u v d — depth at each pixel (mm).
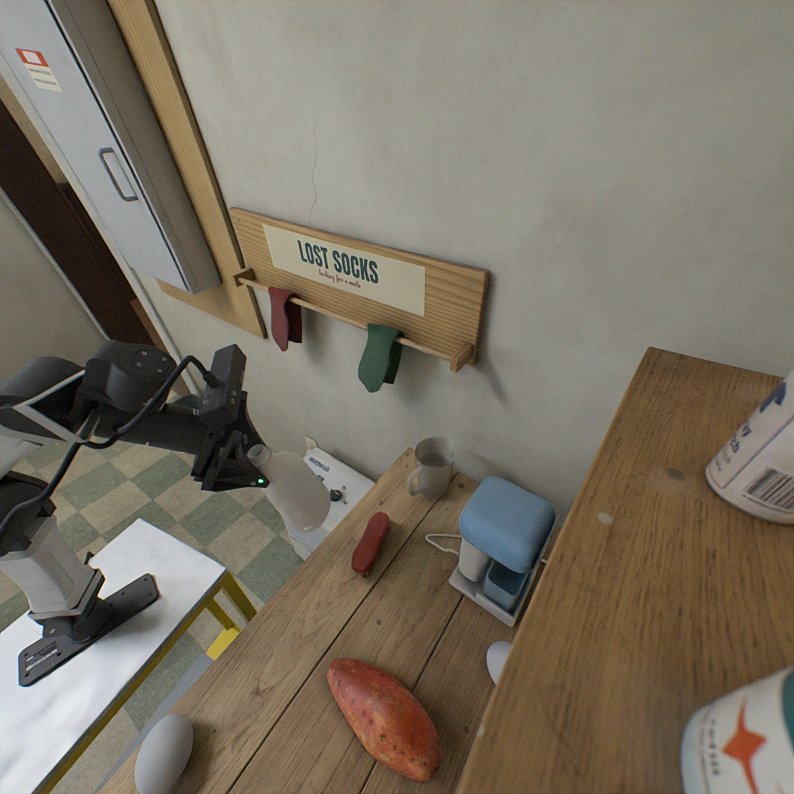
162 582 851
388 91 645
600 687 252
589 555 312
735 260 510
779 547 317
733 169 470
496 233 661
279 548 1773
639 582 297
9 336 2322
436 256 756
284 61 732
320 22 657
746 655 265
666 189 509
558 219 595
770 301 514
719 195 487
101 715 703
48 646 771
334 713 615
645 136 495
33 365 429
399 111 651
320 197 852
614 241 569
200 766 586
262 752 590
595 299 626
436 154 651
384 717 538
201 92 898
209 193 1055
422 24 572
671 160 493
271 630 702
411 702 556
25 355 2401
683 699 248
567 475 874
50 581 637
